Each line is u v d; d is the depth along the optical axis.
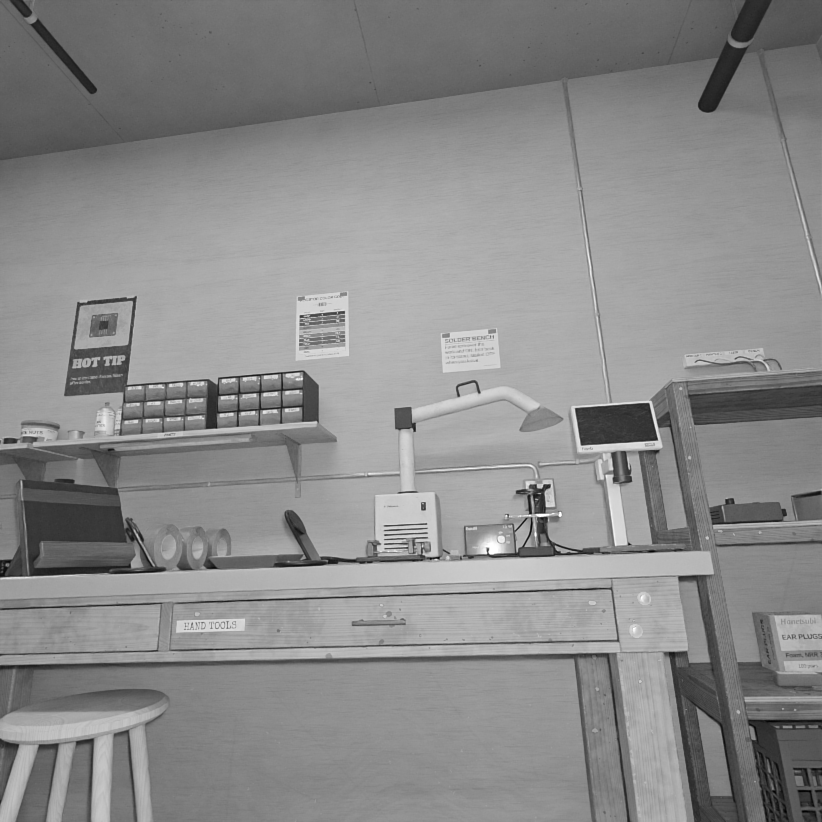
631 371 1.940
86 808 1.813
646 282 2.017
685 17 2.046
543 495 1.488
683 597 1.733
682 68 2.230
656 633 1.040
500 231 2.152
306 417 1.870
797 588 1.696
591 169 2.168
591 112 2.235
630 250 2.058
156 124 2.436
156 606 1.184
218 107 2.359
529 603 1.084
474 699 1.739
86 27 1.990
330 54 2.134
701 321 1.952
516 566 1.057
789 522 1.358
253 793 1.757
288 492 1.997
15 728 1.065
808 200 2.013
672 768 1.013
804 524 1.352
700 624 1.707
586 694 1.571
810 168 2.044
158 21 1.979
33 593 1.177
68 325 2.315
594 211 2.119
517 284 2.085
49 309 2.350
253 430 1.809
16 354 2.313
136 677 1.901
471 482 1.916
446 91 2.326
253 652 1.131
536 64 2.216
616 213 2.105
